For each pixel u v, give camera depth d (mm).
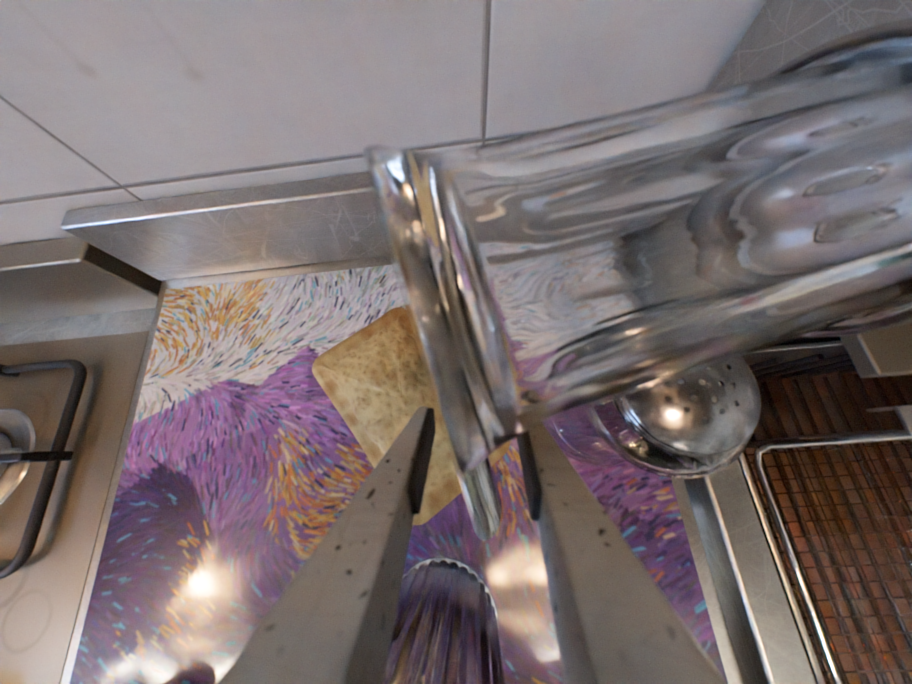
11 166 231
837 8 137
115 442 331
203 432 285
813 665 207
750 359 302
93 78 183
